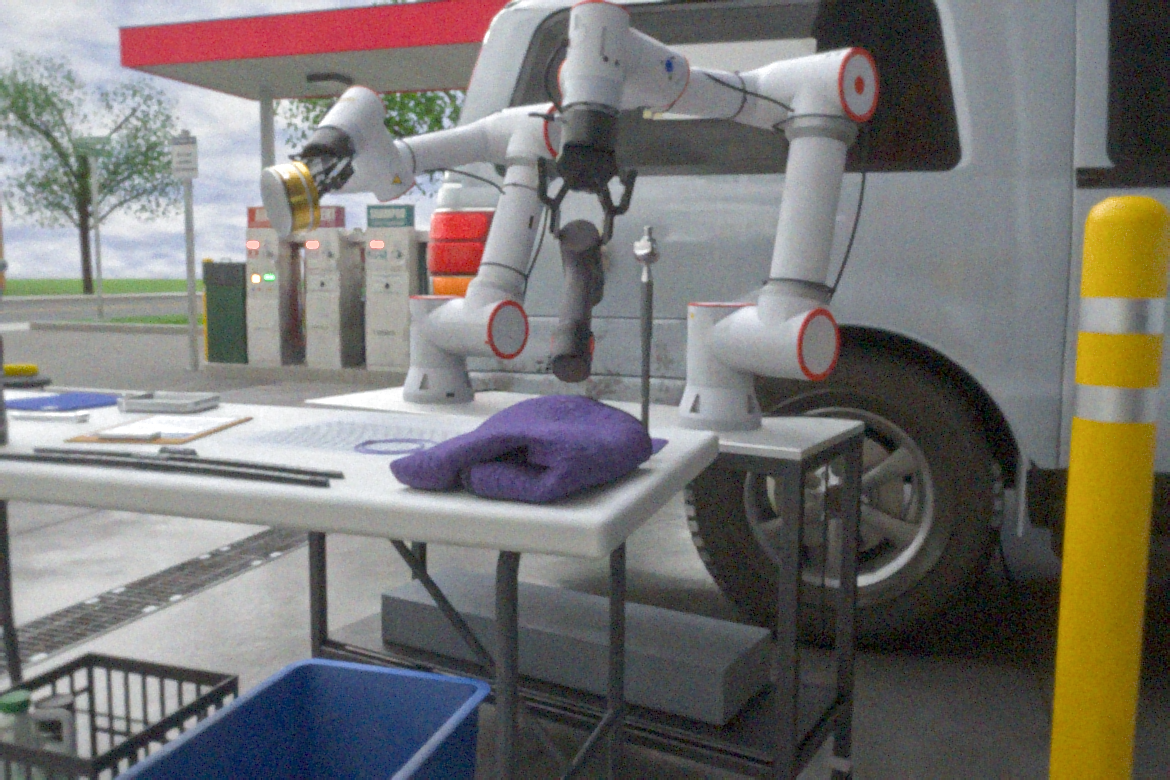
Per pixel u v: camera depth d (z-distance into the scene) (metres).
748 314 1.661
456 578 2.178
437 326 1.991
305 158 1.641
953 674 2.486
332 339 8.840
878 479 2.572
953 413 2.488
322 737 1.811
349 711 1.792
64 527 3.836
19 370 5.494
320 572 2.081
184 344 13.238
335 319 8.809
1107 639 1.504
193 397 1.795
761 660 1.842
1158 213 1.437
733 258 2.559
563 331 1.278
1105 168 2.354
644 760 2.036
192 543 3.635
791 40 2.567
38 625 2.786
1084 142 2.370
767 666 1.872
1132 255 1.440
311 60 8.377
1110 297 1.460
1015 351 2.418
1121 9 2.387
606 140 1.318
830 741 2.125
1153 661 2.580
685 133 2.614
